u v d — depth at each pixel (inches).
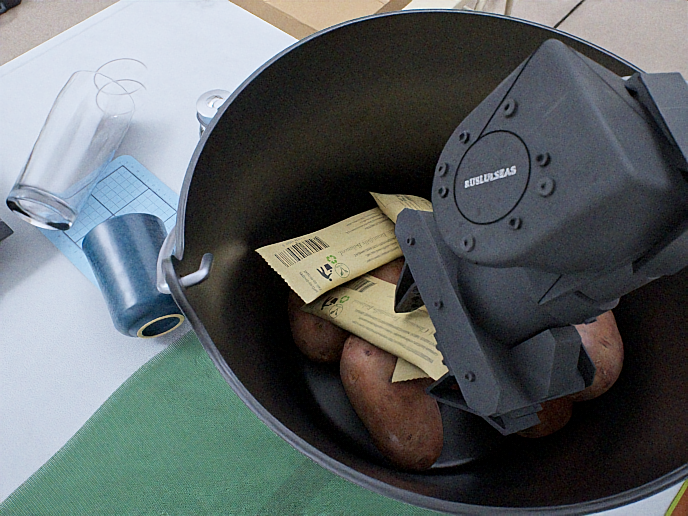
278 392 13.27
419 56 15.35
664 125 6.96
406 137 17.59
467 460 16.67
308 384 17.85
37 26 72.68
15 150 24.23
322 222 18.88
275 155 14.96
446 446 16.89
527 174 6.43
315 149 16.27
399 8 21.53
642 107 7.03
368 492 17.15
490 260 6.77
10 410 18.37
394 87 15.97
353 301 14.91
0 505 16.78
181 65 27.24
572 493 9.29
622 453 10.49
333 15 20.03
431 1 49.18
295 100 14.58
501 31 14.60
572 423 14.48
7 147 24.31
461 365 9.40
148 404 18.46
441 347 9.96
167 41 28.15
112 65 27.15
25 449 17.74
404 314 13.30
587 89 6.03
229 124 12.80
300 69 14.07
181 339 19.68
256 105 13.51
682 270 13.16
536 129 6.41
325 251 15.33
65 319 20.09
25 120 25.16
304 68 14.14
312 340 16.38
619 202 5.70
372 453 16.72
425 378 14.31
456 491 10.34
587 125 5.84
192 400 18.55
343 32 14.05
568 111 6.07
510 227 6.43
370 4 20.39
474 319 10.02
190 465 17.50
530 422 10.34
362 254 15.75
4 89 26.17
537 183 6.21
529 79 6.60
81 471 17.35
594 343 12.87
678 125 6.36
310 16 19.99
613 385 14.02
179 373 19.02
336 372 18.08
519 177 6.53
